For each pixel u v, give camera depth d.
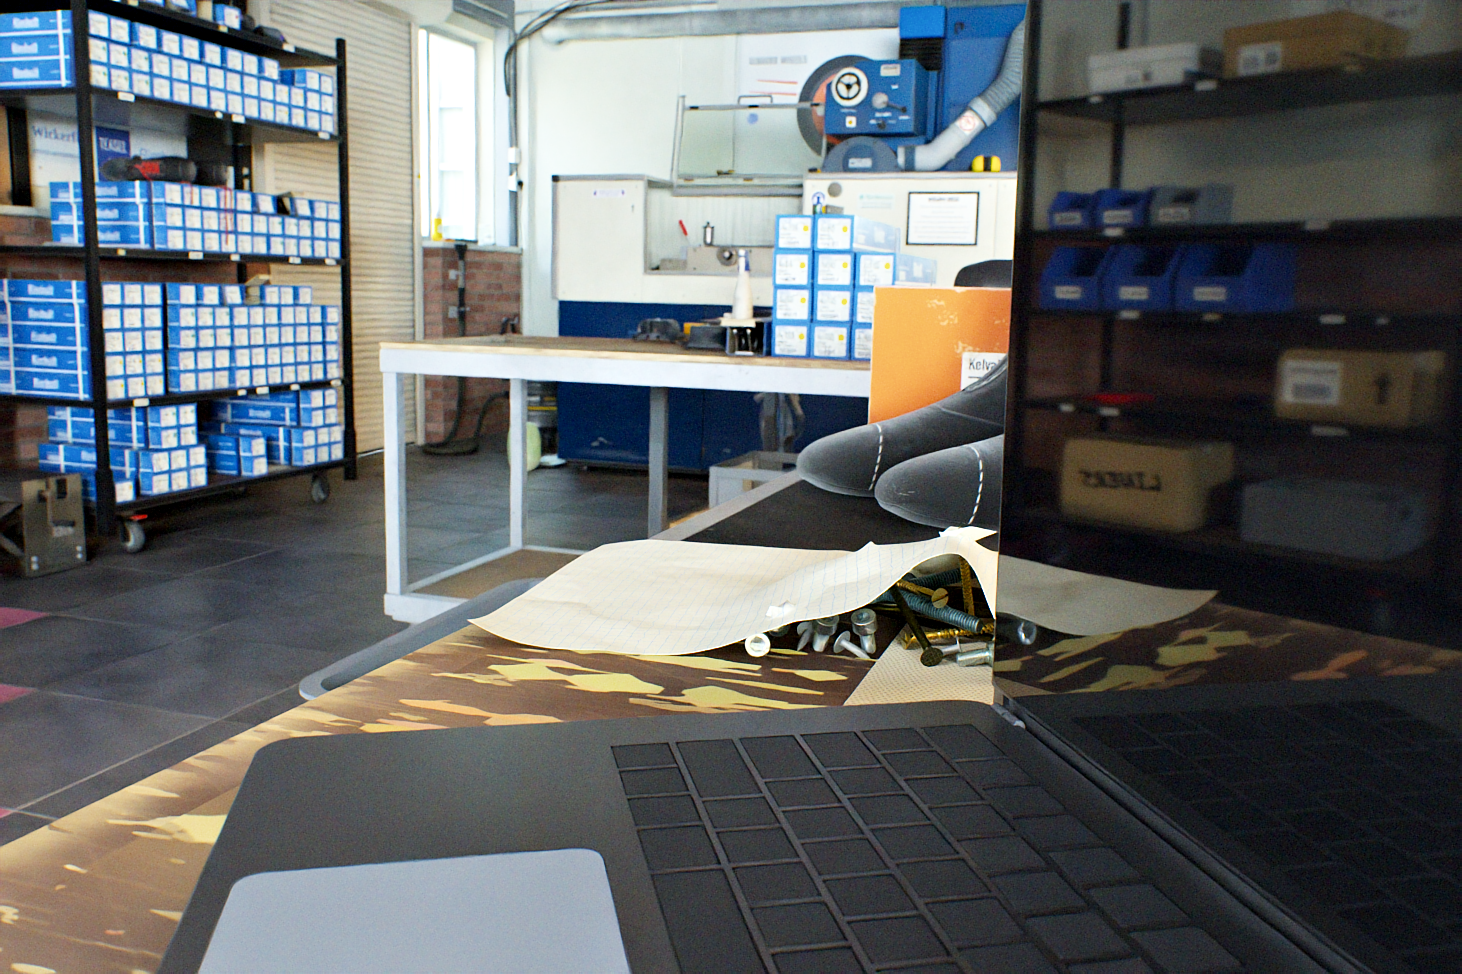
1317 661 0.243
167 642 3.177
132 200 4.229
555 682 0.444
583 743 0.353
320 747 0.347
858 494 0.920
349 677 1.008
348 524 4.768
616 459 6.138
